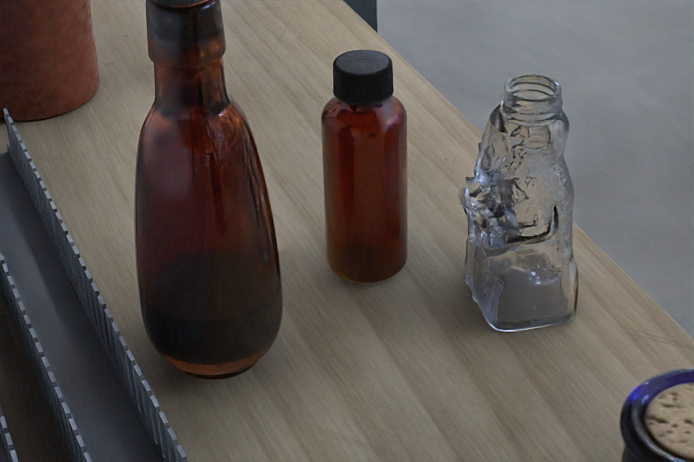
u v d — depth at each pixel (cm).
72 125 90.2
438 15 144.2
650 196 111.4
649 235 106.5
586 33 138.9
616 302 70.5
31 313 71.8
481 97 127.9
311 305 71.8
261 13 104.3
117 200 81.8
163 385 66.5
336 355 68.0
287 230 78.2
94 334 70.0
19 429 63.9
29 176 80.0
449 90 129.4
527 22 141.8
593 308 70.2
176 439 57.3
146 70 96.8
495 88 129.3
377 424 63.3
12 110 90.4
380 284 73.2
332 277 73.9
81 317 71.3
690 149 117.7
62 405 59.5
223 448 62.3
